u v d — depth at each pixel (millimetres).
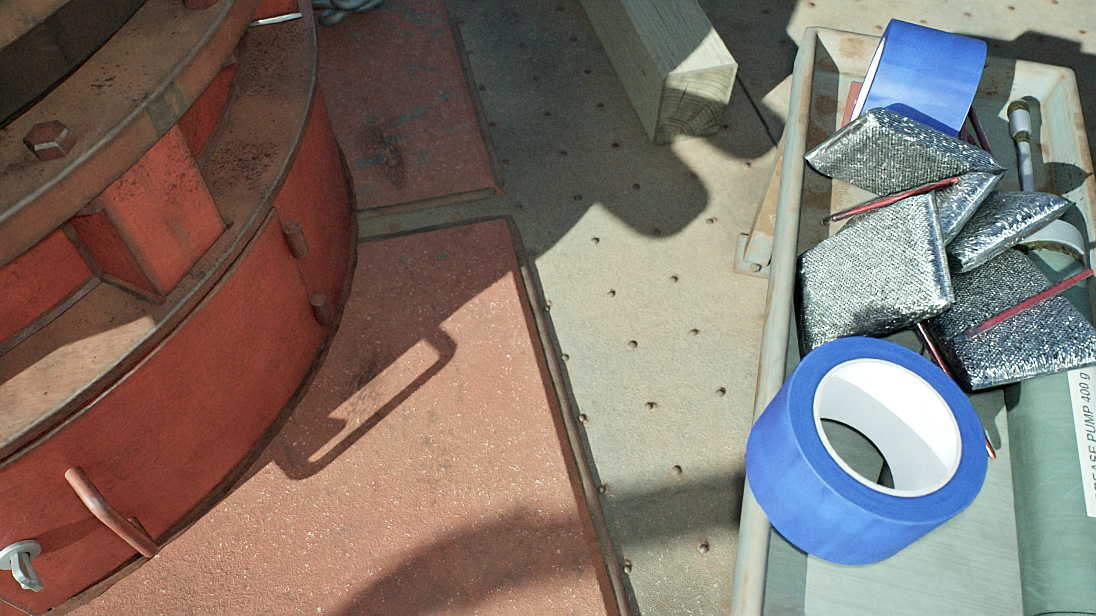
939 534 512
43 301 581
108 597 722
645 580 759
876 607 485
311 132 779
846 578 494
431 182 1020
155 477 680
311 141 778
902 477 491
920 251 516
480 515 773
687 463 828
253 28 788
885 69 612
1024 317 518
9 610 674
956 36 624
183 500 729
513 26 1235
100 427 597
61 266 580
